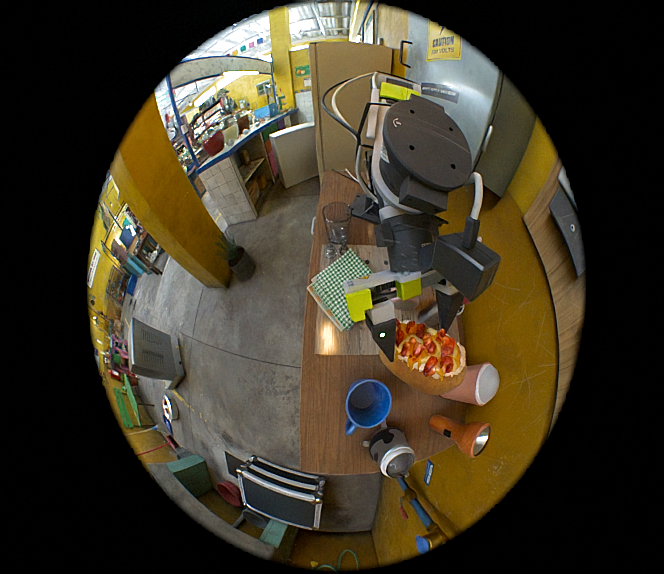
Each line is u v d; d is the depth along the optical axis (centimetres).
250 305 120.8
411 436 22.3
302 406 26.9
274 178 202.7
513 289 14.7
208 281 114.1
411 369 13.9
